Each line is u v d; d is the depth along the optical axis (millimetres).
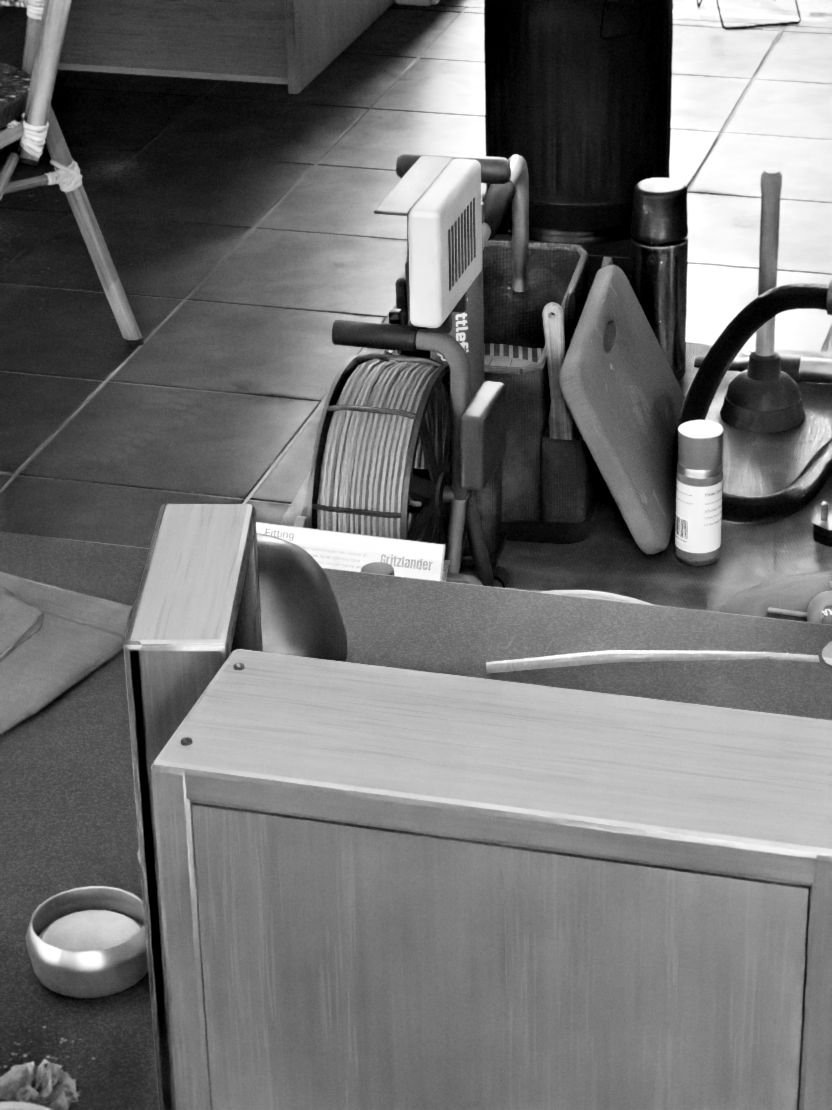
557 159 4124
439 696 738
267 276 4078
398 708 733
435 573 2779
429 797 693
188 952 734
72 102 4851
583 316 3298
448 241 2785
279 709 734
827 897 672
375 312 3942
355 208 4334
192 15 4913
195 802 713
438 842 697
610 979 701
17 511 3385
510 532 3277
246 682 747
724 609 3083
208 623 777
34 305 3993
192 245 4200
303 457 3508
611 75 4068
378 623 1169
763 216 3463
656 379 3425
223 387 3713
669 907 686
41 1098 850
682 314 3661
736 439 3528
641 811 685
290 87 4857
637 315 3446
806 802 687
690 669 1128
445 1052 726
